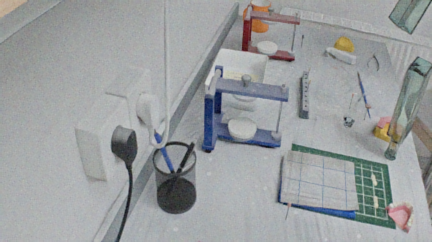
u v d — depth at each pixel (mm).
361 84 1010
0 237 336
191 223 642
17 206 361
